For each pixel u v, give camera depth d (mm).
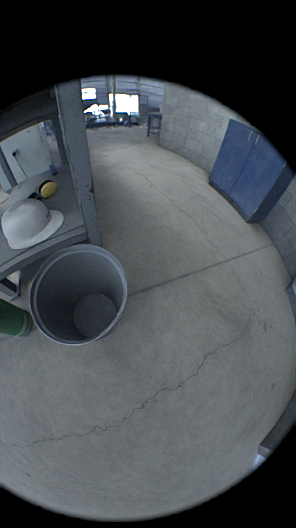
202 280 595
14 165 722
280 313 518
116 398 443
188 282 592
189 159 1280
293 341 429
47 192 516
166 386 453
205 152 945
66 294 462
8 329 390
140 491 228
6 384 437
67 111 88
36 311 291
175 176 982
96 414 419
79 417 412
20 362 479
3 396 413
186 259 633
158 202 790
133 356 496
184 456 315
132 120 5323
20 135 449
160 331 524
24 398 424
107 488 246
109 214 740
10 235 387
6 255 442
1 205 929
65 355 497
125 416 416
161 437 372
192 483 206
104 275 423
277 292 572
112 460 333
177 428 382
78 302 561
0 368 461
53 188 520
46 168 963
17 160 691
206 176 1095
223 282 592
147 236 678
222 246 674
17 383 445
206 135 701
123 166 1033
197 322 531
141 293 576
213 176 847
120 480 276
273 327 493
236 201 770
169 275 603
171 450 340
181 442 352
